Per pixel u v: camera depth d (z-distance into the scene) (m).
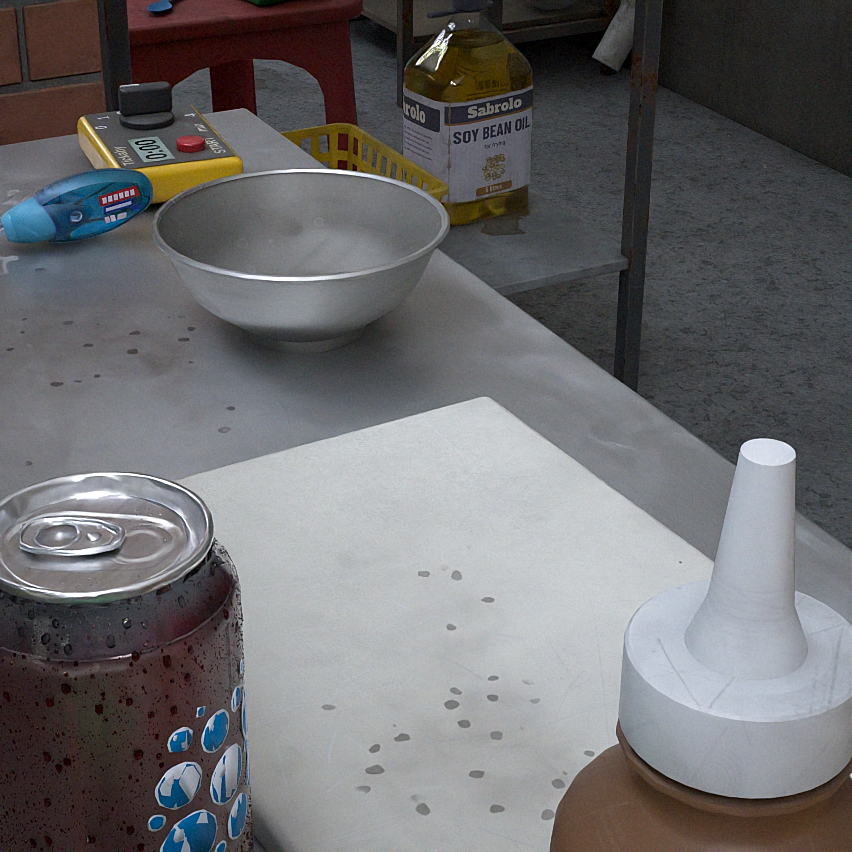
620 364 2.541
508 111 2.524
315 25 2.810
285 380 0.768
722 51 3.704
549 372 0.776
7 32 1.736
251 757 0.526
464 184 2.531
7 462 0.706
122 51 2.004
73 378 0.769
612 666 0.567
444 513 0.647
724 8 3.667
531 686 0.557
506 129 2.535
